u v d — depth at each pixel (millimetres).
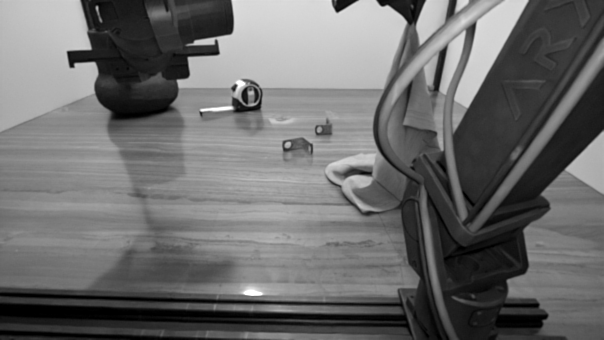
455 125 784
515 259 227
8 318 291
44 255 368
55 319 291
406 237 237
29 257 365
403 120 433
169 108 917
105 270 348
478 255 241
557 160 163
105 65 778
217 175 548
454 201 183
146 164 587
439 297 181
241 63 1105
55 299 288
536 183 177
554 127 122
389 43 1063
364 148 654
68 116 852
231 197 484
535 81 140
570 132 146
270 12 1027
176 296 293
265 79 1130
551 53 132
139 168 572
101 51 348
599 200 475
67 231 409
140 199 479
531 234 403
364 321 283
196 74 1127
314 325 286
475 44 873
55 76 909
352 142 683
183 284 331
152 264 357
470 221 186
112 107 812
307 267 353
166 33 271
